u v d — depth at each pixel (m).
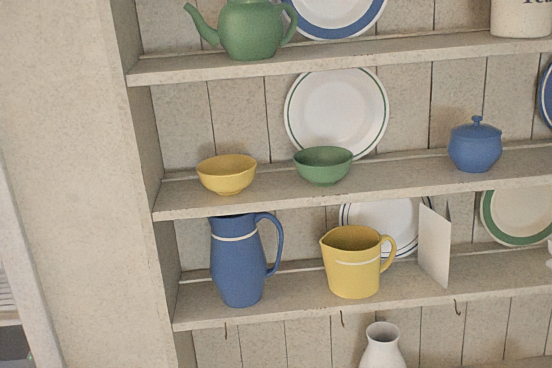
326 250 1.015
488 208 1.135
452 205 1.156
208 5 0.957
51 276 1.173
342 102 1.036
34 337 1.215
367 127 1.044
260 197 0.934
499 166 0.986
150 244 0.930
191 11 0.833
